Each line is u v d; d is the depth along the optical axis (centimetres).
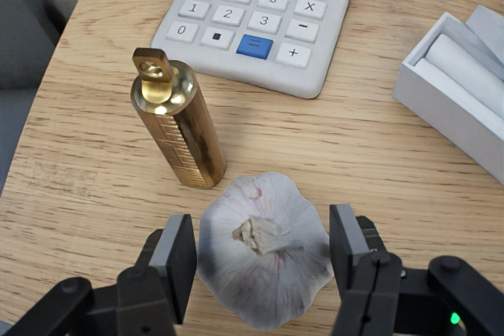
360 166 20.4
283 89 22.0
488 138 17.6
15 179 22.7
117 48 25.3
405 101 21.0
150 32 25.5
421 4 24.0
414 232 18.8
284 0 22.9
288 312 15.4
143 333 8.3
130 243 20.4
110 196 21.5
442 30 21.1
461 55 20.0
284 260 14.8
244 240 12.6
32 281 20.2
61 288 10.9
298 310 15.4
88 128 23.3
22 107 118.5
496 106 19.1
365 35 23.4
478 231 18.3
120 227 20.7
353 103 21.8
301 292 15.1
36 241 21.0
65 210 21.5
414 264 18.2
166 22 23.9
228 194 16.7
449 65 20.1
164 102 14.5
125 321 8.7
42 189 22.2
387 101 21.6
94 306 10.9
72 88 24.6
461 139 19.4
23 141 23.6
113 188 21.6
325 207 19.9
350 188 20.0
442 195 19.3
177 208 20.8
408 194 19.5
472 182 19.3
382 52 22.8
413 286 10.3
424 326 10.3
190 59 22.8
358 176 20.2
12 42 98.5
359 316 8.1
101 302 11.1
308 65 21.5
